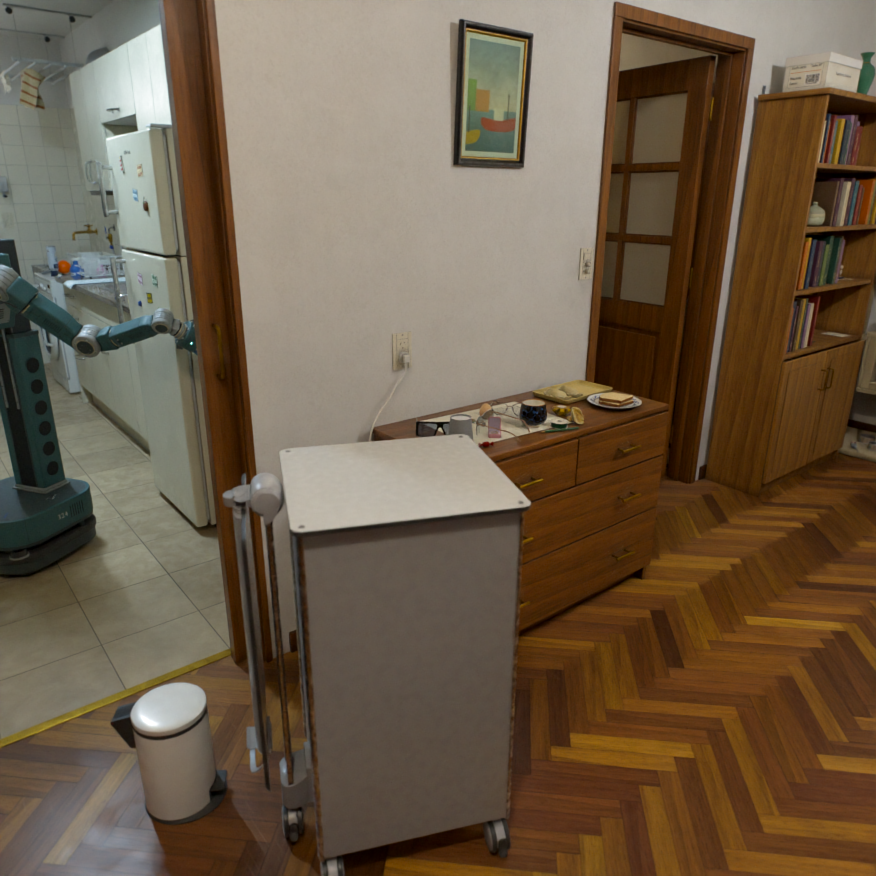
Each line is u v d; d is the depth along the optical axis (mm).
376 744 1414
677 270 3388
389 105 1998
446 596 1343
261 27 1724
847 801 1732
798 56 3017
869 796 1747
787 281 3163
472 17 2094
